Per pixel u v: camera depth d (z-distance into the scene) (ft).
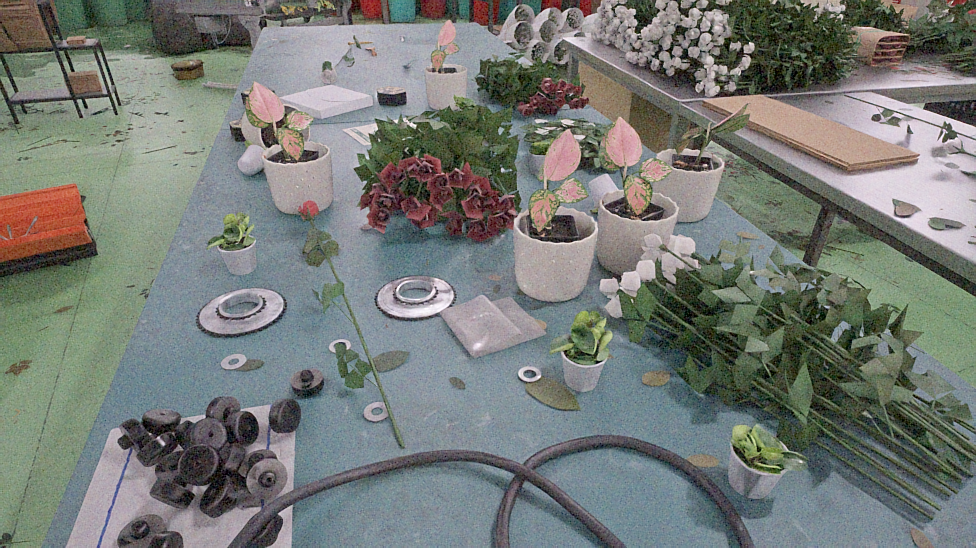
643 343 2.750
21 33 12.060
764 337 2.371
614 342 2.753
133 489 2.017
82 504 1.963
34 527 4.739
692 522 1.948
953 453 2.218
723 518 1.963
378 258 3.371
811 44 6.561
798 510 1.994
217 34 20.316
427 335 2.774
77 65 17.973
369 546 1.855
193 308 2.926
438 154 3.618
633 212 3.269
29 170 10.964
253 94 3.641
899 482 2.029
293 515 1.945
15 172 10.872
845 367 2.342
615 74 7.373
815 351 2.339
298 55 7.859
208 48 20.390
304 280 3.161
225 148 4.838
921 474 2.132
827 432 2.204
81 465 2.102
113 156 11.636
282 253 3.401
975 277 3.328
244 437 2.124
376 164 3.507
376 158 3.483
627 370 2.587
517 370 2.574
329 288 2.727
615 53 8.000
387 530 1.904
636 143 3.162
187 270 3.226
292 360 2.605
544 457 2.123
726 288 2.442
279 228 3.662
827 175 4.386
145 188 10.366
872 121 5.557
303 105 5.620
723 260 2.652
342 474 2.000
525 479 2.011
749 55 6.348
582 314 2.473
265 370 2.546
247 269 3.191
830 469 2.144
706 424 2.322
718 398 2.447
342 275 3.210
